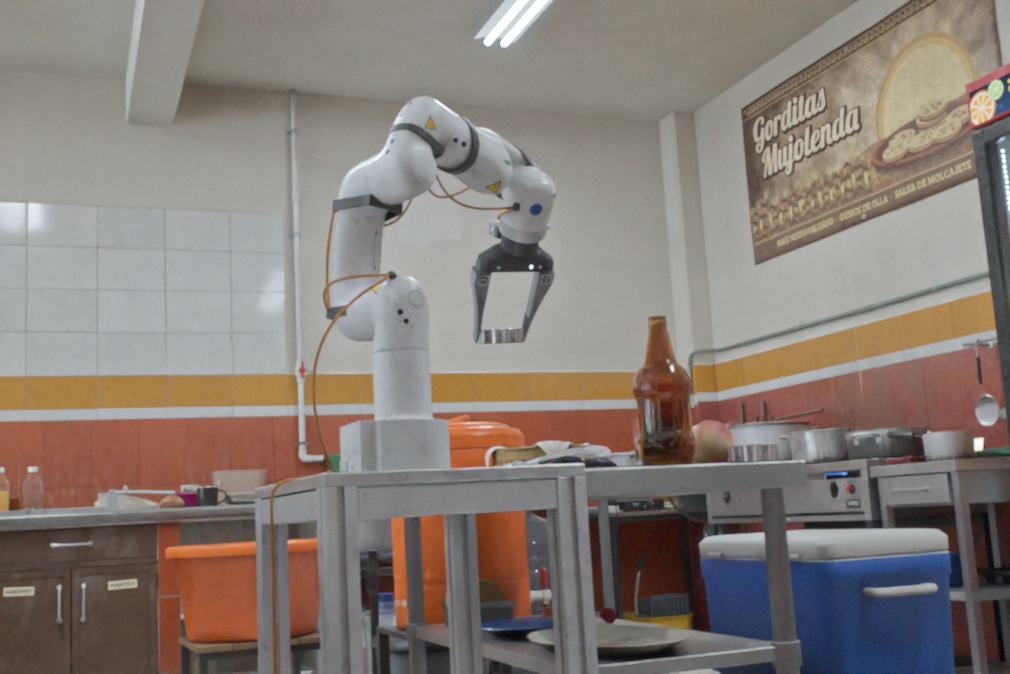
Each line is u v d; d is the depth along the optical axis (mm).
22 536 4528
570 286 6252
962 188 4548
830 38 5342
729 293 6148
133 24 4948
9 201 5305
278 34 5176
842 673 1953
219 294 5569
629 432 6221
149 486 5308
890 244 4945
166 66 4916
